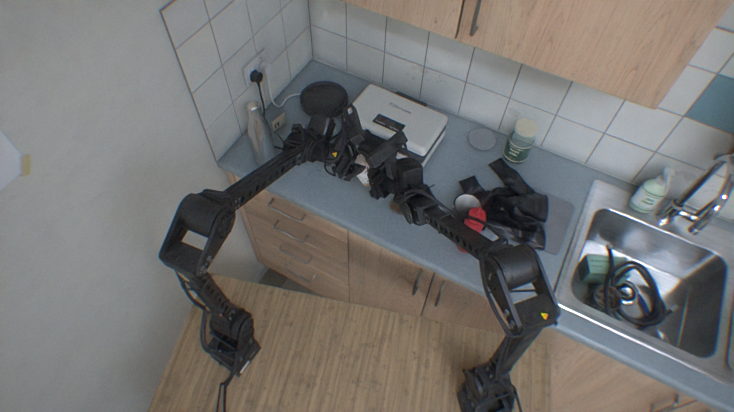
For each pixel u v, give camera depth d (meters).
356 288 1.892
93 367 1.490
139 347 1.673
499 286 0.817
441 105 1.760
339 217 1.503
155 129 1.304
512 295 1.368
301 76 1.853
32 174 1.030
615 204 1.543
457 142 1.681
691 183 1.487
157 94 1.258
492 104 1.641
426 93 1.753
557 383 1.630
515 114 1.624
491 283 0.844
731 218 1.509
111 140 1.184
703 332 1.382
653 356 1.278
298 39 1.755
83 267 1.277
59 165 1.081
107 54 1.073
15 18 0.871
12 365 1.198
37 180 1.047
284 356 1.284
